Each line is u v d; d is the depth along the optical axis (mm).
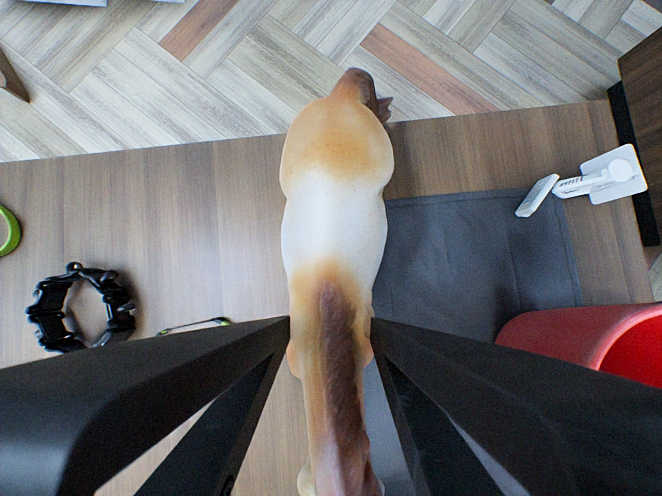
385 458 206
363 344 97
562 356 139
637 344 174
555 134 235
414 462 58
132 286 221
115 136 1201
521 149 234
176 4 1271
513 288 220
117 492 204
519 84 1231
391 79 1233
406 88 1228
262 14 1266
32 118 1209
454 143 234
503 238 224
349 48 1249
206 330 64
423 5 1273
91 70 1235
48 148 1195
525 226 226
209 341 53
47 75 1232
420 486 55
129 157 232
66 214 227
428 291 220
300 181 102
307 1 1274
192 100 1220
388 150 106
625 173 192
